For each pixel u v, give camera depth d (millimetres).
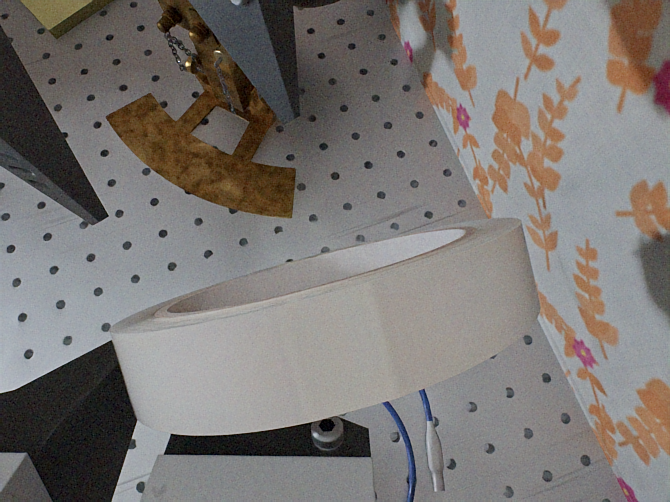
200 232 313
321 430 83
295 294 77
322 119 337
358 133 333
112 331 93
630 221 189
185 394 76
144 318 102
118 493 267
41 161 90
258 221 315
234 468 77
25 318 305
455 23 269
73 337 294
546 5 193
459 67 282
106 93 345
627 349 218
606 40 170
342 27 360
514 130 247
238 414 72
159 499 72
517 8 212
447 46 287
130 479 270
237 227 314
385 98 341
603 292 221
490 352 77
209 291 137
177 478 75
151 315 105
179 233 313
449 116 318
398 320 70
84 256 309
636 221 186
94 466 101
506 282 82
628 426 238
